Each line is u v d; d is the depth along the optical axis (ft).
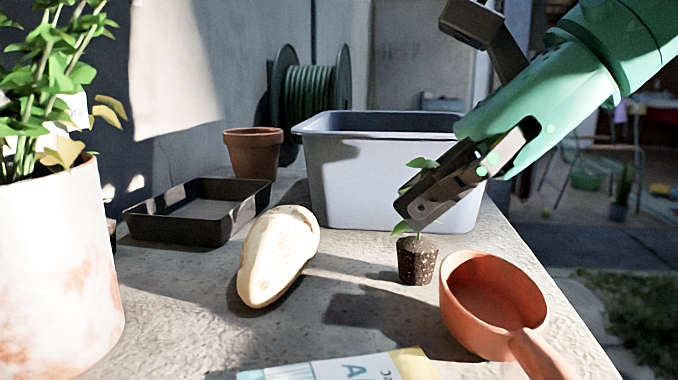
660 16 0.734
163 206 1.632
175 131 2.151
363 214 1.492
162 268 1.220
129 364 0.792
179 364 0.800
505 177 0.871
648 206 10.837
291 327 0.933
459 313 0.796
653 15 0.738
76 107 0.863
